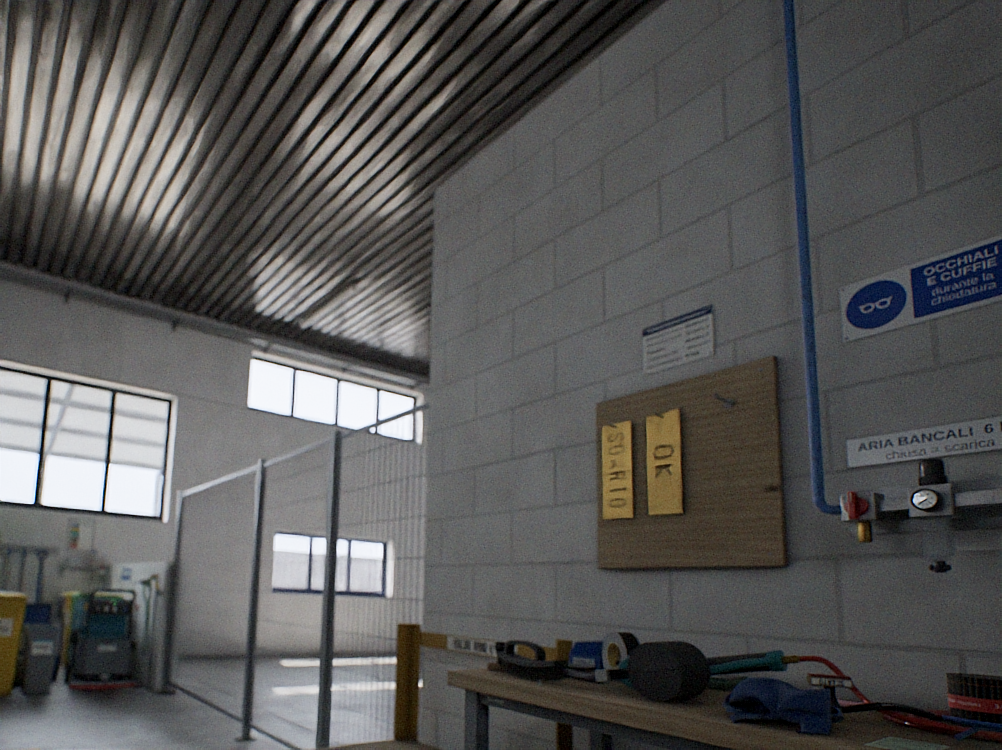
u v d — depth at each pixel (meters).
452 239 2.790
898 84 1.428
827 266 1.512
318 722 3.480
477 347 2.569
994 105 1.282
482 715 1.565
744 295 1.673
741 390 1.632
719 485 1.654
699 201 1.811
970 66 1.322
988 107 1.290
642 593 1.831
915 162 1.385
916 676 1.290
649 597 1.811
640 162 1.996
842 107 1.521
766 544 1.541
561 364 2.183
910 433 1.339
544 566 2.151
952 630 1.250
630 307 1.970
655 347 1.877
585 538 2.020
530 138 2.435
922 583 1.298
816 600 1.456
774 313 1.604
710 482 1.675
